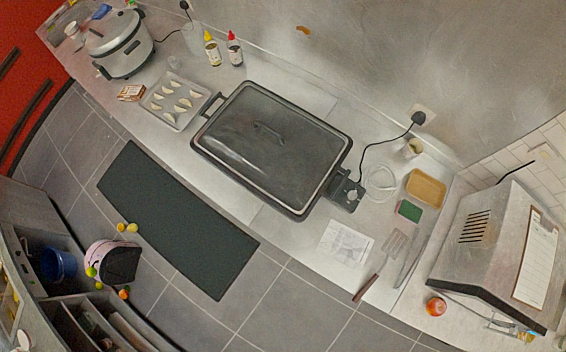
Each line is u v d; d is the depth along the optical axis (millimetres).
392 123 901
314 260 777
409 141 840
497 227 540
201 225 1661
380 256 783
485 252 534
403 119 852
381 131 939
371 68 743
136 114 943
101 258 1146
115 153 1829
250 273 1571
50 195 1668
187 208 1697
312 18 699
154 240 1607
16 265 662
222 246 1619
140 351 1131
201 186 849
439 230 813
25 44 1249
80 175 1750
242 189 850
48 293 1217
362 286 749
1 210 822
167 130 919
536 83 382
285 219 820
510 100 480
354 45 702
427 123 772
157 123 929
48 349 533
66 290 1300
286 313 1485
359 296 717
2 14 823
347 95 930
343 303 1514
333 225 816
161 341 1265
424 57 579
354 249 790
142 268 1537
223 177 862
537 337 609
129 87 946
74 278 1346
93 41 782
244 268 1581
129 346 994
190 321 1433
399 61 648
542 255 482
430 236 781
